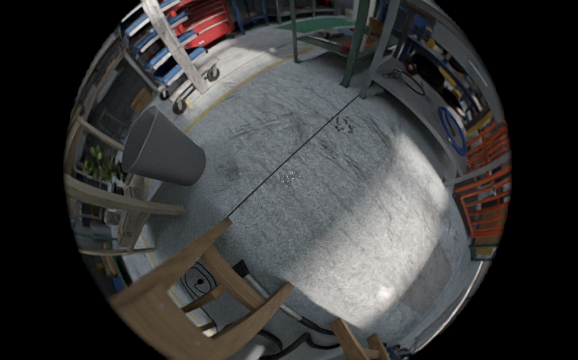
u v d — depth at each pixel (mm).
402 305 325
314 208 571
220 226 463
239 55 1022
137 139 385
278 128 699
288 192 601
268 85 812
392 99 716
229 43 1211
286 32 1155
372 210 541
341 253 502
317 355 258
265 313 225
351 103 717
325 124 684
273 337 314
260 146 677
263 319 198
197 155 601
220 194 624
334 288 451
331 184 594
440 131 411
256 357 149
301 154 647
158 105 980
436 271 341
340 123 680
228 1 791
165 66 707
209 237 353
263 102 765
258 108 754
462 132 378
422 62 530
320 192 589
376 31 765
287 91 778
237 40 1213
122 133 1059
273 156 656
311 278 479
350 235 521
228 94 826
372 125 664
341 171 607
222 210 600
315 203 577
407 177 562
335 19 1411
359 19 297
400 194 543
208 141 722
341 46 599
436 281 305
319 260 503
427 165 563
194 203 621
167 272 137
